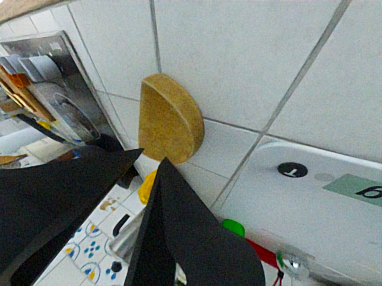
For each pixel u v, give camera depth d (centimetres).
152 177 19.3
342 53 5.3
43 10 11.8
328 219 10.6
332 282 27.0
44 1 10.8
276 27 5.7
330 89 6.3
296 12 5.1
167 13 7.4
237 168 14.7
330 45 5.3
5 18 15.9
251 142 11.1
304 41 5.6
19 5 12.7
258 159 9.8
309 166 8.1
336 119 7.1
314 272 27.6
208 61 8.3
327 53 5.5
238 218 20.7
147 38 9.0
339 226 10.5
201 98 10.5
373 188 6.9
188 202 5.1
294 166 8.4
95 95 17.8
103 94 17.3
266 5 5.4
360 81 5.6
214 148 14.0
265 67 7.0
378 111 5.9
